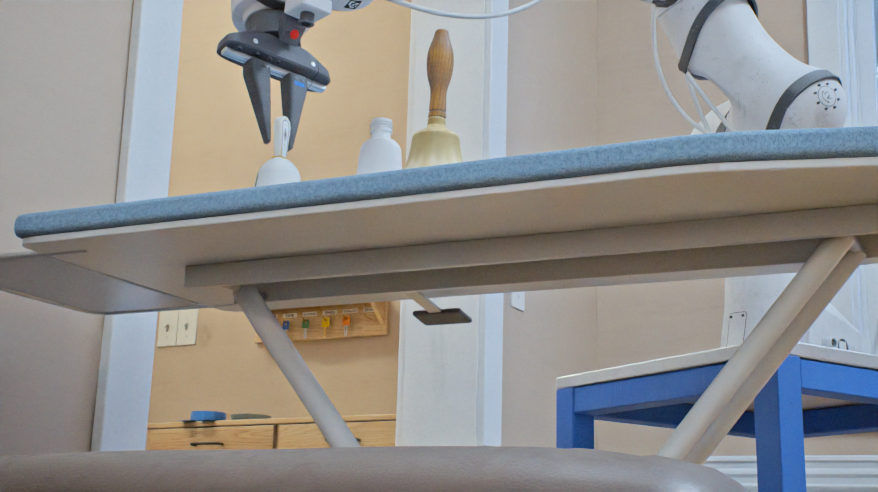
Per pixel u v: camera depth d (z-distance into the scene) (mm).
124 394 1827
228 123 4344
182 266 1416
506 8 3175
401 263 1292
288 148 1373
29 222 1334
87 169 1829
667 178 1052
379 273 1407
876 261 1289
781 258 1215
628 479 708
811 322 1172
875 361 1492
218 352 4137
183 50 4510
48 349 1732
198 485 817
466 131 3045
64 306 1647
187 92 4456
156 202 1267
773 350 1174
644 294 3550
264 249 1329
